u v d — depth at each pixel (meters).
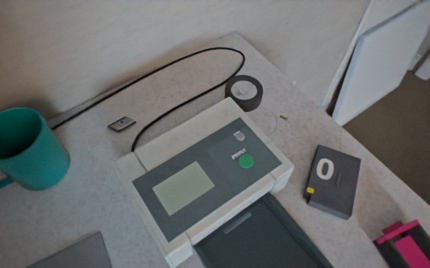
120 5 0.430
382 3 0.947
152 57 0.536
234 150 0.387
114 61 0.493
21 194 0.424
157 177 0.366
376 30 1.010
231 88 0.479
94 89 0.509
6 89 0.417
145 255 0.382
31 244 0.388
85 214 0.409
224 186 0.361
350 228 0.401
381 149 1.332
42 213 0.410
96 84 0.504
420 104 1.469
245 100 0.459
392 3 0.993
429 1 1.115
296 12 0.703
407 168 1.282
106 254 0.380
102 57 0.474
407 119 1.420
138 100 0.516
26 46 0.392
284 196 0.425
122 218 0.407
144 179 0.365
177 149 0.389
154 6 0.465
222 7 0.552
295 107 0.510
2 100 0.425
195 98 0.515
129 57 0.506
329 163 0.432
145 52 0.519
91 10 0.410
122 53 0.491
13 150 0.429
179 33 0.534
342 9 0.823
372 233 0.398
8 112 0.391
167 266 0.375
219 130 0.403
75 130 0.482
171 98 0.519
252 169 0.373
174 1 0.481
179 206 0.347
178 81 0.540
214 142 0.393
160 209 0.345
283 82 0.540
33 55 0.406
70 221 0.404
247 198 0.354
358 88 1.255
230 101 0.432
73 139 0.473
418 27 1.220
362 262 0.378
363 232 0.398
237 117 0.417
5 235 0.394
